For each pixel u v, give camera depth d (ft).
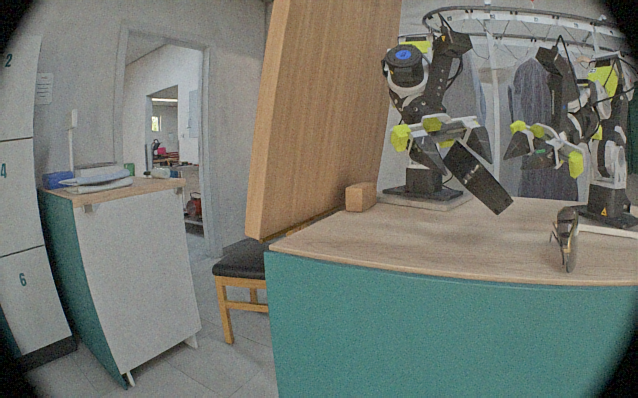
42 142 4.325
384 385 1.213
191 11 7.424
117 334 3.389
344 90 1.957
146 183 4.096
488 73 7.438
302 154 1.684
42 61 3.920
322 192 2.027
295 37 1.344
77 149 5.162
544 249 1.162
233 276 4.756
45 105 4.249
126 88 15.912
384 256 1.261
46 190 3.785
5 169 2.782
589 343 0.744
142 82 14.916
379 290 1.159
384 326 1.171
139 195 3.829
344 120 2.068
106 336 3.214
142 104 15.092
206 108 8.712
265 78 1.345
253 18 9.923
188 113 13.204
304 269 1.307
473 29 7.348
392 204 2.332
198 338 5.126
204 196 9.220
